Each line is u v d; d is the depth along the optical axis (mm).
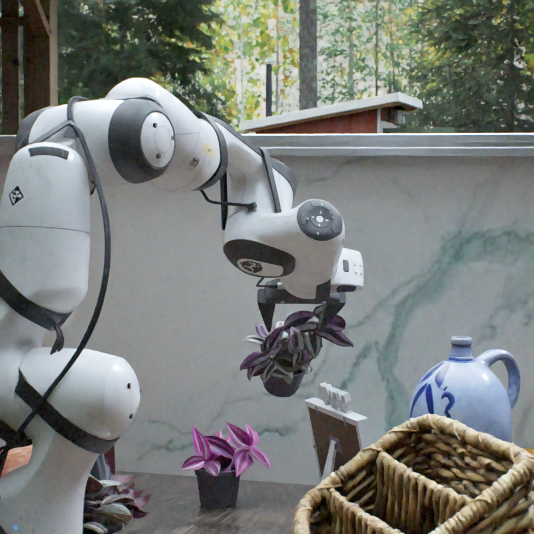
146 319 2689
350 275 2077
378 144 2500
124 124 1611
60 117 1666
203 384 2663
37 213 1562
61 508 1567
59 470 1551
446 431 1864
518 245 2469
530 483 1637
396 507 1854
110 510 1948
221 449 2458
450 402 1981
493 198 2477
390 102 15094
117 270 2700
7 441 1561
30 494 1552
